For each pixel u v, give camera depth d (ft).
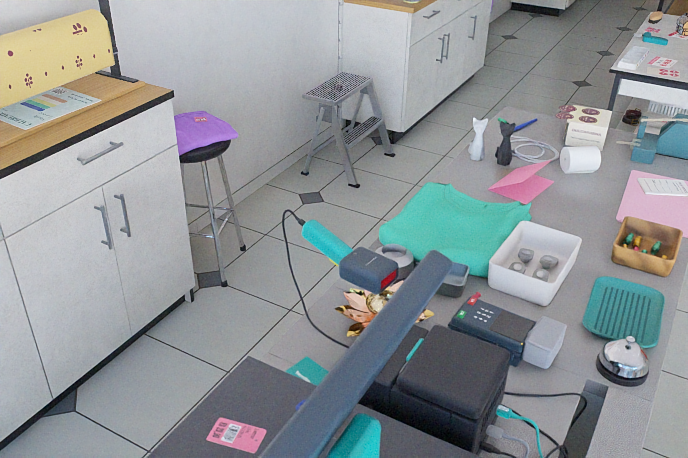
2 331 6.331
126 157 7.105
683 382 7.884
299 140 12.353
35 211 6.278
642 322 4.103
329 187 11.660
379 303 4.082
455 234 4.794
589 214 5.183
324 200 11.286
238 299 9.052
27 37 6.362
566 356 3.863
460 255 4.468
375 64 12.475
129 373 7.875
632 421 3.467
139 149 7.240
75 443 7.023
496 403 3.265
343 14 12.324
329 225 10.634
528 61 17.353
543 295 4.179
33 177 6.153
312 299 9.074
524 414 3.496
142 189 7.454
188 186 9.918
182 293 8.639
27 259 6.351
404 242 4.623
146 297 8.033
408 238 4.647
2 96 6.230
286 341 3.935
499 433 3.186
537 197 5.391
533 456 3.274
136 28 8.199
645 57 11.188
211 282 9.357
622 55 11.277
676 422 7.376
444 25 13.166
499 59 17.454
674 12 17.815
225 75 9.950
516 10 21.439
